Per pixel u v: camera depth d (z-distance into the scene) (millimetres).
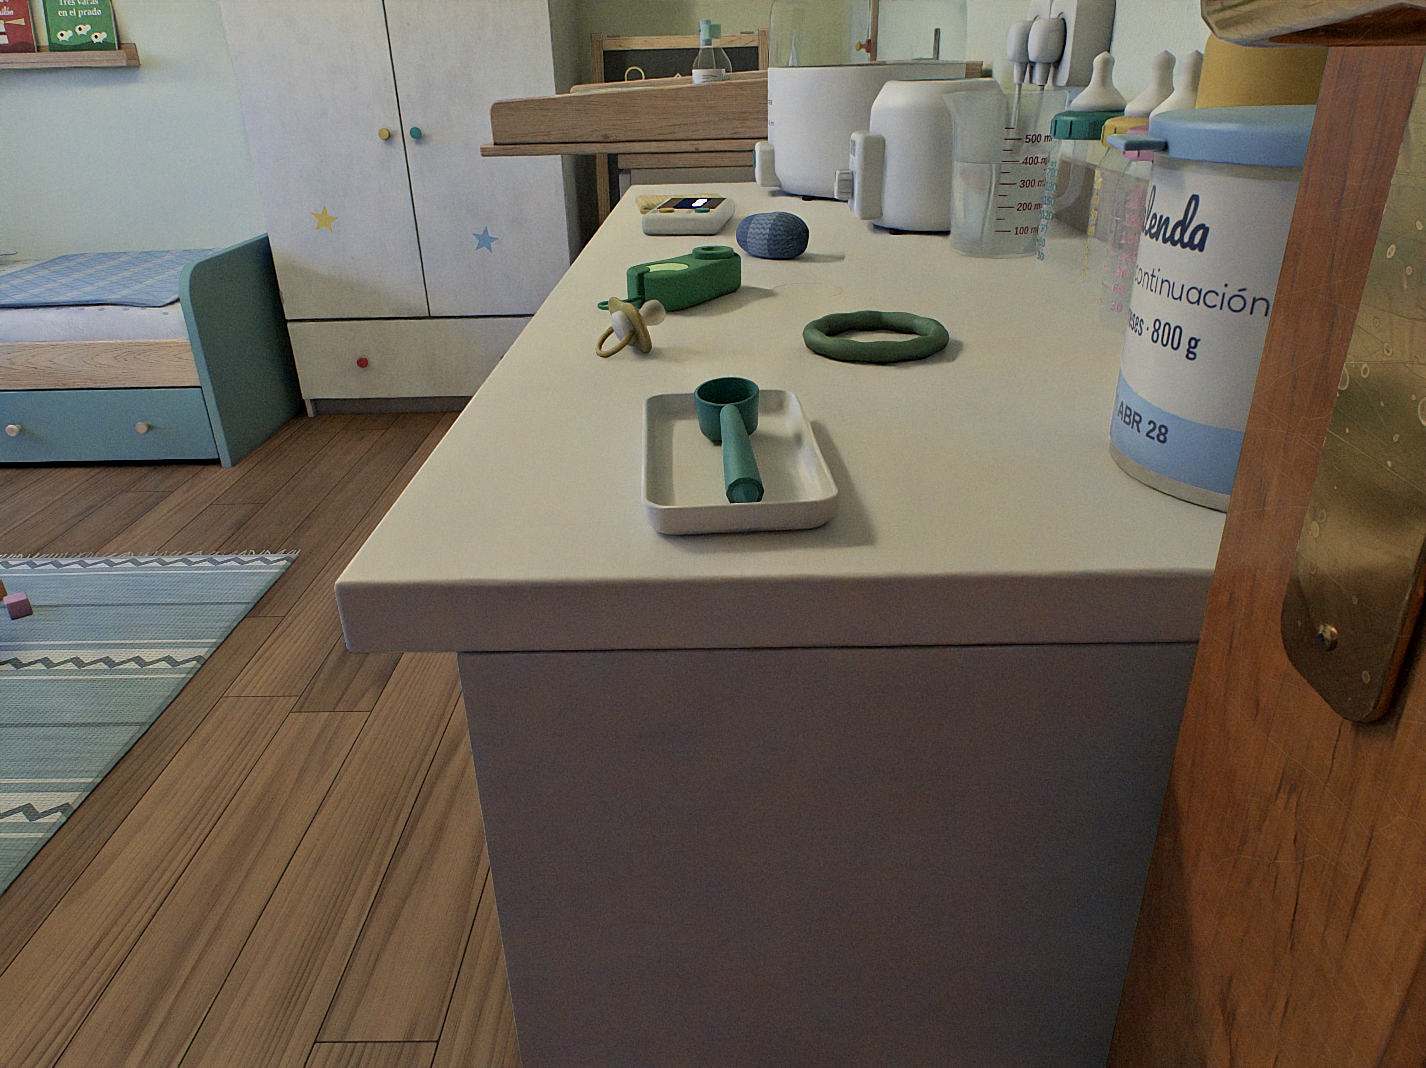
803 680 361
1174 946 330
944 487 409
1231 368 361
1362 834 230
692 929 415
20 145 3375
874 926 413
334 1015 1185
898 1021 438
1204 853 308
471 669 361
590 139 1431
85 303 2705
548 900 409
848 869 400
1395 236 208
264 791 1555
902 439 461
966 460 436
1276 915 267
